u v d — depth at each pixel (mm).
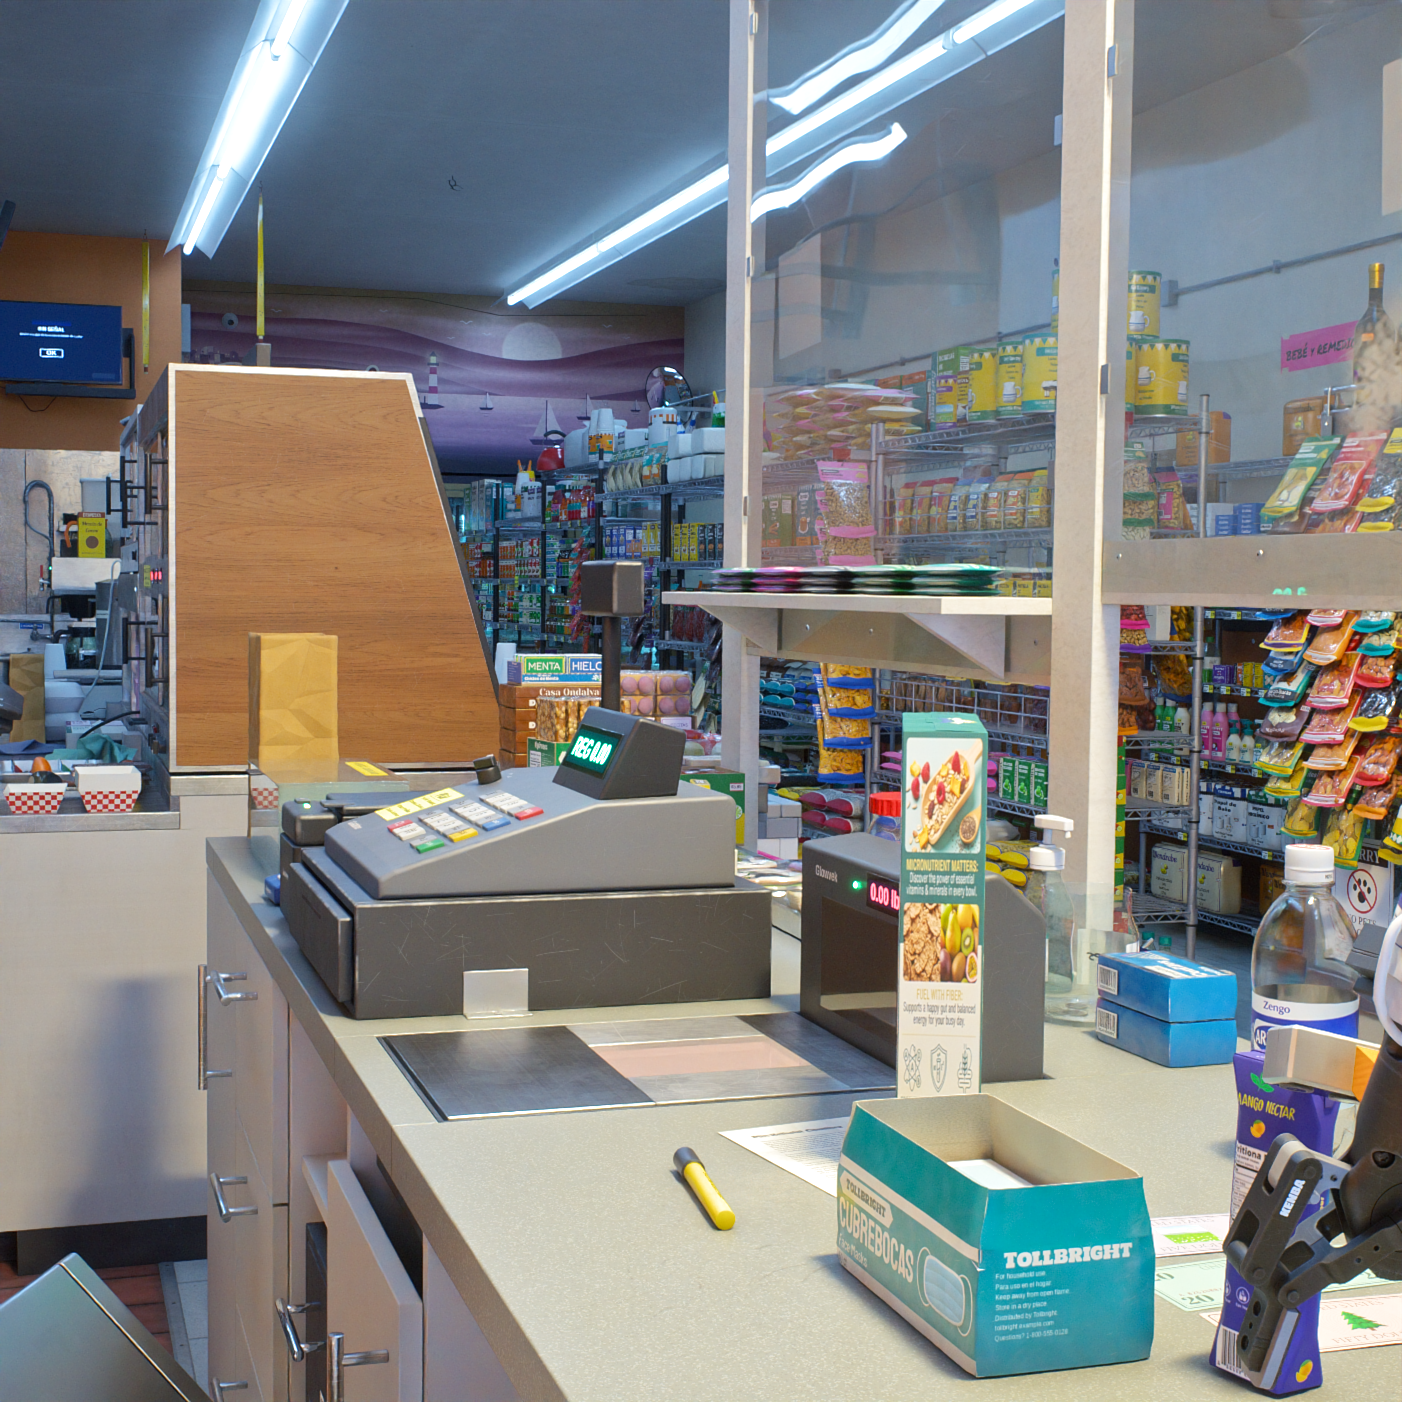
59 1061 3952
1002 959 1625
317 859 2115
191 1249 4050
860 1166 1151
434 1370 1454
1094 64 2064
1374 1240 832
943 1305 1043
